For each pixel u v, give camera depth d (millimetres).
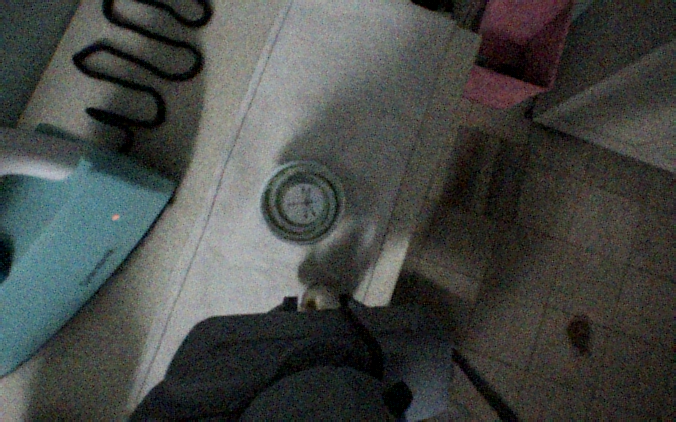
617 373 1134
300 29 297
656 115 902
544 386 1120
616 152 1222
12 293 200
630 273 1174
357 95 292
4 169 166
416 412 153
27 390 258
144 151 282
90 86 286
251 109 286
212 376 136
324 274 274
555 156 1213
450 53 301
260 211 254
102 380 260
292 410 91
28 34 271
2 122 277
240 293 270
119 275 266
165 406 131
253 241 275
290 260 274
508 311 1144
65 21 296
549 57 1028
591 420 1113
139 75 289
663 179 1217
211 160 283
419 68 297
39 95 284
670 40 665
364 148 287
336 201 266
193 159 282
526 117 1225
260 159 282
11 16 256
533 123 1226
